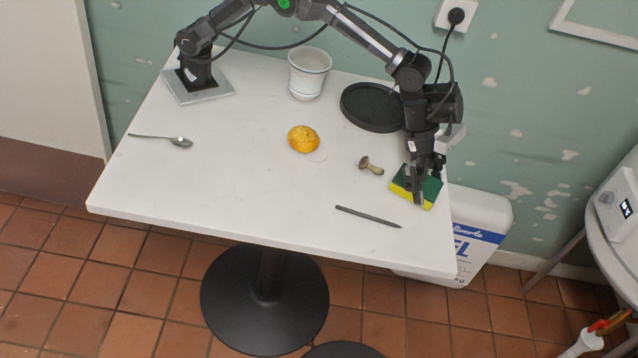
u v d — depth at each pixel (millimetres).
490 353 1630
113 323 1470
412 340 1613
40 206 1707
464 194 1503
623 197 1120
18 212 1673
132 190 912
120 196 897
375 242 931
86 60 1239
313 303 1628
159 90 1123
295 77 1140
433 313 1698
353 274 1751
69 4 1125
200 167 982
